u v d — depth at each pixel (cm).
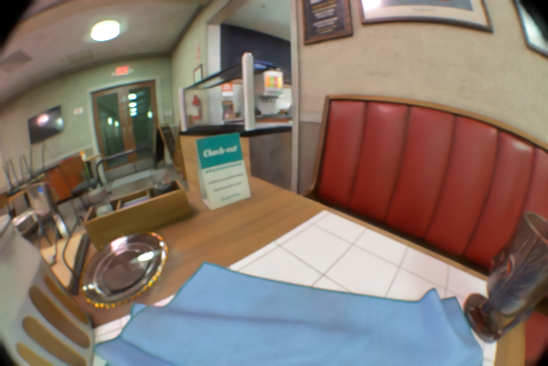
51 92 125.4
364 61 66.4
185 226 30.9
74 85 163.9
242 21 213.4
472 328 8.3
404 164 58.9
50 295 5.7
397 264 20.7
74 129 200.2
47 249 16.4
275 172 132.1
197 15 162.6
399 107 55.4
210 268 21.8
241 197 40.4
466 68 32.5
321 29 72.2
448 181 46.3
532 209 17.4
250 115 101.3
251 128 105.0
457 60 34.0
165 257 21.2
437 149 47.2
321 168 90.9
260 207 37.3
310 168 117.1
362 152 72.0
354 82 75.2
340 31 65.8
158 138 290.8
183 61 236.7
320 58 82.6
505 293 5.5
